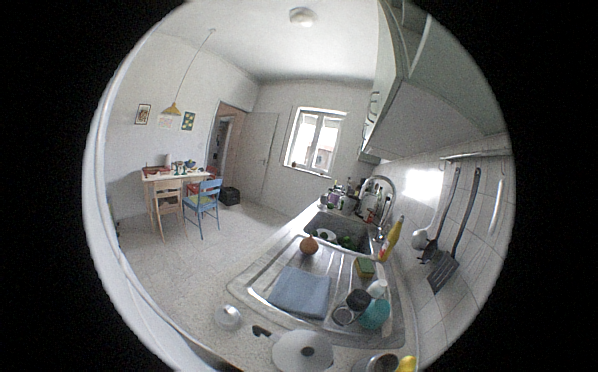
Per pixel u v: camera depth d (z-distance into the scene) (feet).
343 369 0.247
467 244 0.384
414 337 0.307
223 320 0.477
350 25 2.063
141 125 2.691
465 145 0.550
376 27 1.640
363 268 1.294
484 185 0.288
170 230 4.121
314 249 1.478
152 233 3.275
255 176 9.706
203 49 3.354
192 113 5.333
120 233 1.729
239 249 5.015
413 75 0.420
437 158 1.169
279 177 9.409
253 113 9.119
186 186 6.581
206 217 6.331
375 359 0.213
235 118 10.463
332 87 7.163
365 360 0.255
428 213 1.212
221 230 5.796
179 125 4.877
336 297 0.973
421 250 0.983
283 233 1.903
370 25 1.671
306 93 7.873
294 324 0.647
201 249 4.129
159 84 2.533
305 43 3.858
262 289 0.931
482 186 0.315
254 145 9.409
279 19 2.271
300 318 0.717
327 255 1.624
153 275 1.839
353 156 7.414
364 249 2.234
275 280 1.071
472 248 0.303
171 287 1.983
